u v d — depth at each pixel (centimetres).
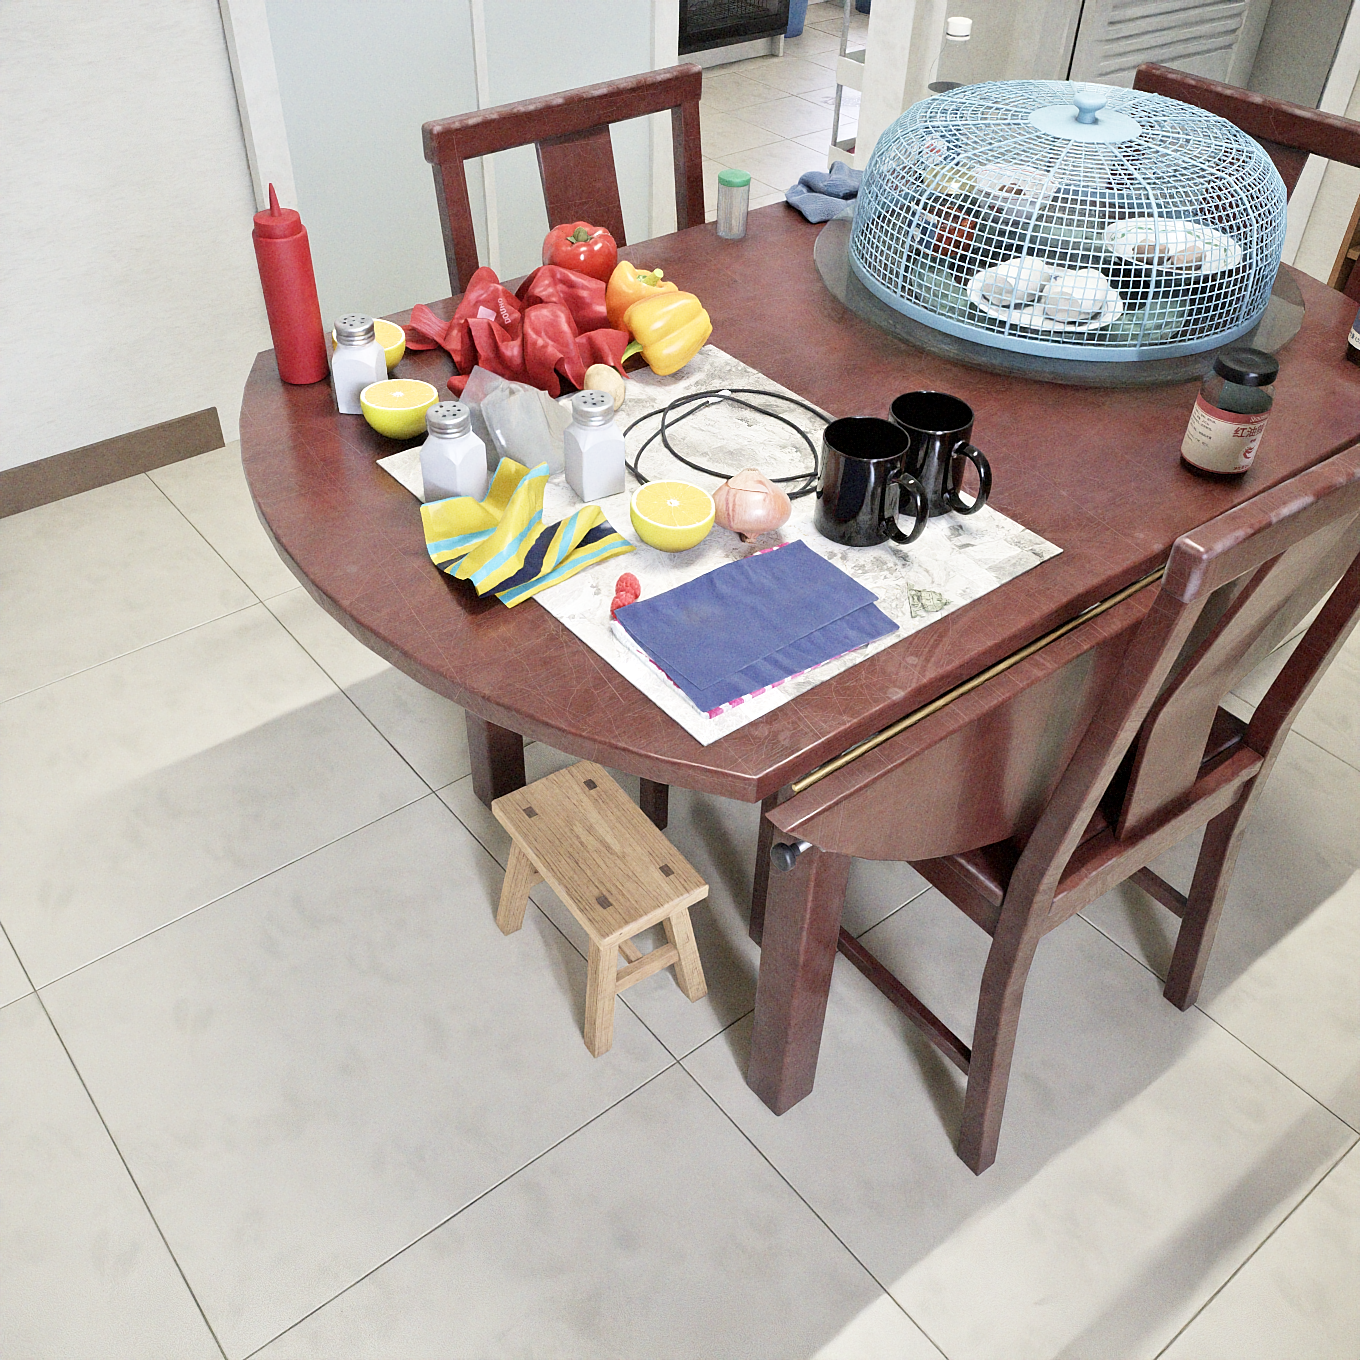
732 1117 161.4
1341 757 213.8
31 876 187.1
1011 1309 144.6
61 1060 164.8
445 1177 154.4
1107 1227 152.1
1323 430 141.7
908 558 120.9
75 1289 143.4
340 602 113.9
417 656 108.7
